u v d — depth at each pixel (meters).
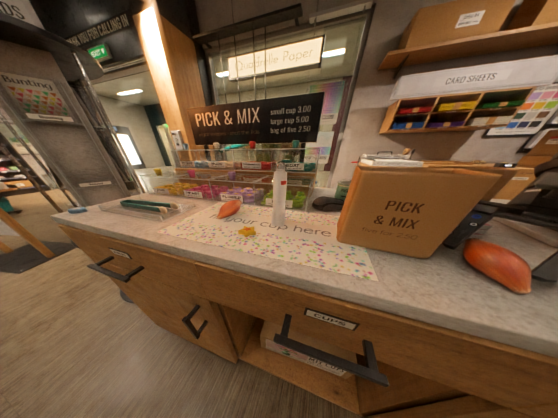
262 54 1.519
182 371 0.618
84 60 0.500
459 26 1.017
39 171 3.676
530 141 1.307
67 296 0.945
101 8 1.704
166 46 1.383
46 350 0.687
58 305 0.890
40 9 1.930
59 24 1.953
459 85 1.126
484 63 1.192
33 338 0.732
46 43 0.421
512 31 0.960
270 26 1.464
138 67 2.100
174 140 1.792
